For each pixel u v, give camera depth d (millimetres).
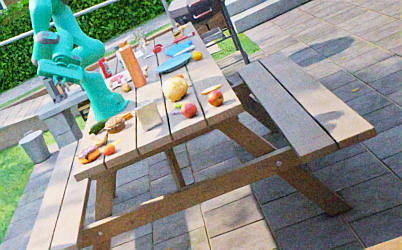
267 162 2585
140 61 3978
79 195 3163
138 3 8836
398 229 2389
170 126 2468
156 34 7382
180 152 4291
